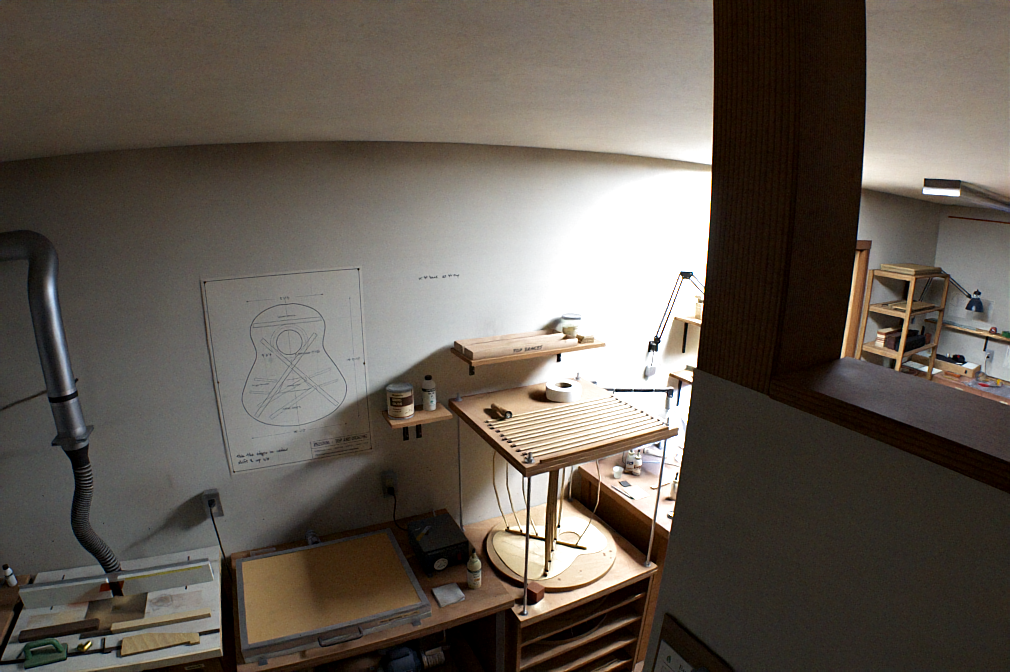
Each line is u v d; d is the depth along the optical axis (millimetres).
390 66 851
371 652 2243
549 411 2152
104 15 471
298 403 2019
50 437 1615
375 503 2279
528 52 778
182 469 1870
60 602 1521
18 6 391
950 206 4108
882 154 1572
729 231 422
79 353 1609
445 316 2207
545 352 2192
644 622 2333
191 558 1892
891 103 859
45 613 1468
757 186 388
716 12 387
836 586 349
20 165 1375
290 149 1776
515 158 2165
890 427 302
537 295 2378
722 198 423
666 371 2868
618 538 2378
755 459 421
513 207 2218
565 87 1027
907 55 577
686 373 2859
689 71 839
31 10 409
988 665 235
